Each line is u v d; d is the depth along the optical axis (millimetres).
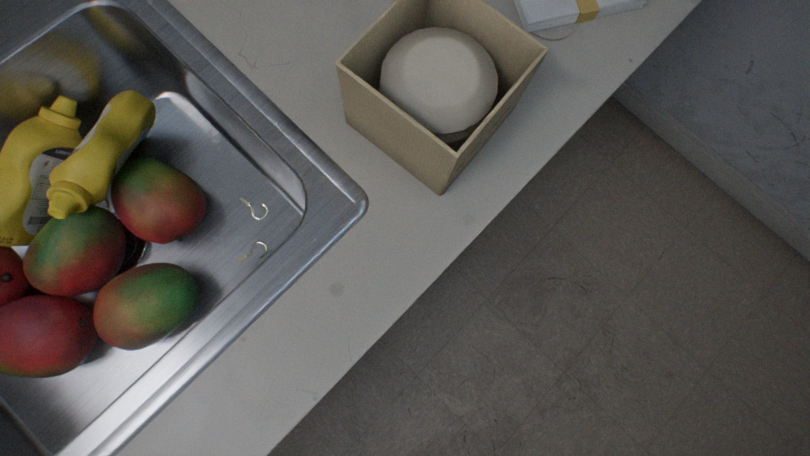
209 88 513
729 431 1331
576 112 528
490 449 1288
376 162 503
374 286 473
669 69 1331
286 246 475
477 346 1350
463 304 1375
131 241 638
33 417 584
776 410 1350
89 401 591
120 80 630
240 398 442
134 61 620
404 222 489
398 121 403
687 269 1433
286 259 472
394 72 433
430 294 1377
